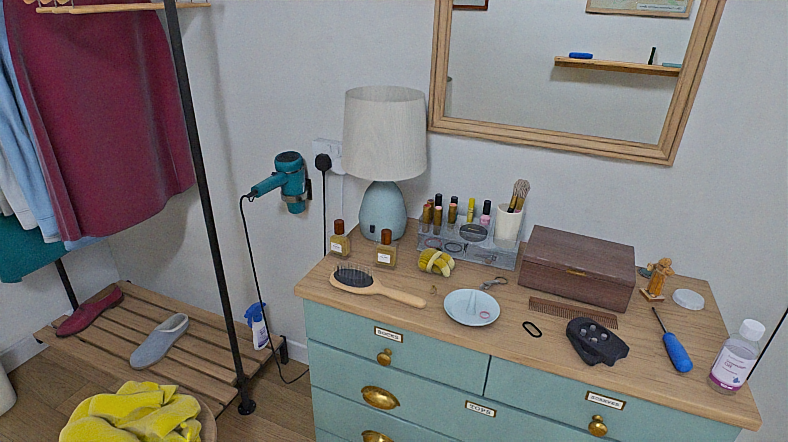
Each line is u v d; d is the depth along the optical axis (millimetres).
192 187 1631
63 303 1882
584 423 833
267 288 1711
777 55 814
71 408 1570
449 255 1027
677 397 720
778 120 857
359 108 964
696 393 727
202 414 1066
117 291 1848
